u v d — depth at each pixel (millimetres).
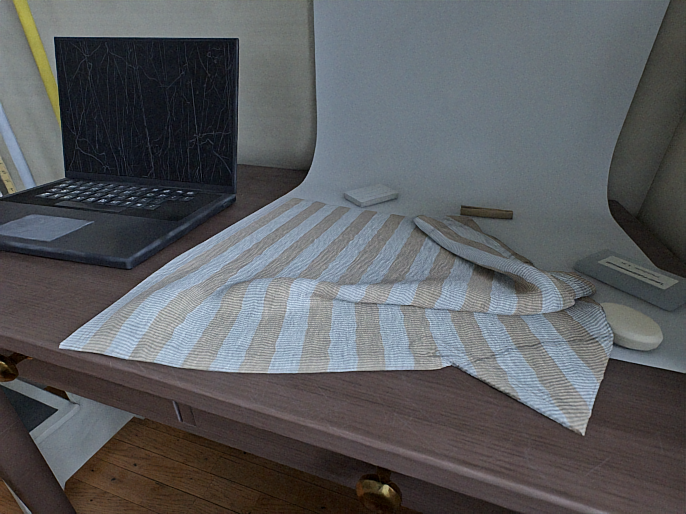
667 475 197
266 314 309
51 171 998
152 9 700
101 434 931
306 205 547
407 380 252
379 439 213
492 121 590
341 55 615
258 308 311
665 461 204
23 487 605
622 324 281
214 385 247
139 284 350
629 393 245
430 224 451
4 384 897
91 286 354
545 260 407
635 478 195
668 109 531
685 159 503
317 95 658
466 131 608
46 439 801
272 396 239
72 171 618
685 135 512
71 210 488
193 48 531
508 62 547
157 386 257
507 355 270
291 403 235
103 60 567
